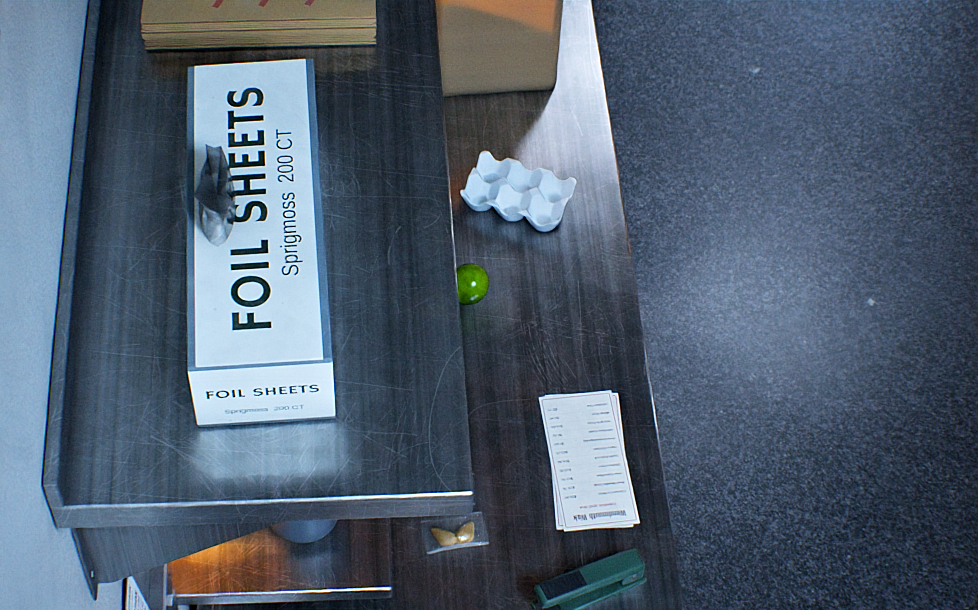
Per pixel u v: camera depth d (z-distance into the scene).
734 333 3.592
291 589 2.011
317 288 1.264
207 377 1.230
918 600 3.235
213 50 1.508
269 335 1.238
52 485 1.211
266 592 2.008
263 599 2.016
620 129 3.917
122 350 1.317
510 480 2.361
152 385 1.300
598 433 2.407
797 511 3.345
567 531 2.317
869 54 4.092
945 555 3.294
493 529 2.315
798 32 4.126
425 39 1.524
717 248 3.723
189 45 1.506
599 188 2.673
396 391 1.304
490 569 2.279
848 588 3.247
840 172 3.865
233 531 1.369
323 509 1.257
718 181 3.836
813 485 3.380
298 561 2.033
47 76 1.291
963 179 3.868
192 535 1.370
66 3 1.384
